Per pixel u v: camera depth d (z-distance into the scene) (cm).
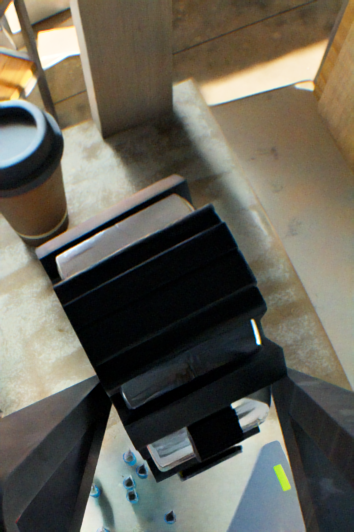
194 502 43.4
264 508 40.4
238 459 43.1
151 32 38.7
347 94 87.2
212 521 43.0
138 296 10.7
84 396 11.8
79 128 49.7
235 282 10.4
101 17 36.1
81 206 48.5
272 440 42.8
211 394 11.4
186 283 10.6
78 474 12.3
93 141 49.2
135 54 40.3
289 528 39.9
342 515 10.4
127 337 10.8
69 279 11.1
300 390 10.9
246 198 45.6
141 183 47.7
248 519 40.5
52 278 12.4
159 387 11.5
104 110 45.3
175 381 11.4
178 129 47.7
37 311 48.0
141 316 10.7
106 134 48.4
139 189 47.7
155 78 43.4
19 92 119.5
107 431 45.4
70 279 11.1
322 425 9.6
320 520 10.5
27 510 12.0
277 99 98.9
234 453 17.4
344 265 92.0
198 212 10.6
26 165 36.4
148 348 10.9
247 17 136.8
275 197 95.1
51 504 12.0
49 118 37.7
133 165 48.1
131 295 10.7
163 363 11.2
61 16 148.5
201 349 11.1
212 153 46.7
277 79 132.7
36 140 36.0
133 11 36.4
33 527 11.7
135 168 48.0
